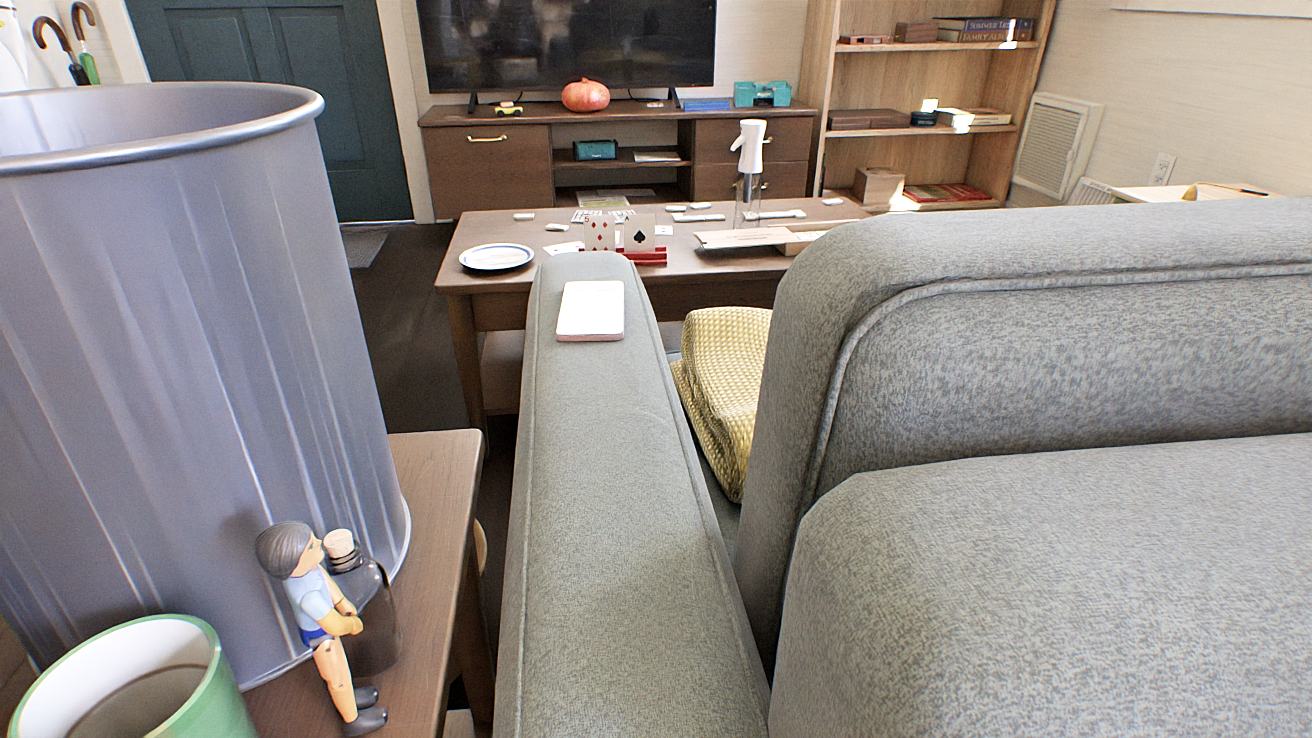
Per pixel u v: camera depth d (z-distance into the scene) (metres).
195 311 0.328
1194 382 0.342
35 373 0.303
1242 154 1.955
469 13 2.549
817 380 0.351
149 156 0.289
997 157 2.981
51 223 0.282
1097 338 0.326
